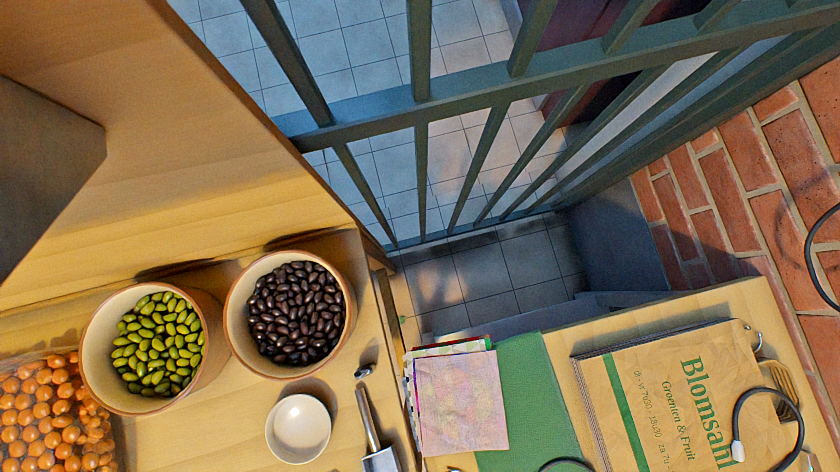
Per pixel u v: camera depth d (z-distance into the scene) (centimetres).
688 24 36.6
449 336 118.6
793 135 57.5
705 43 37.6
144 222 37.9
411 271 141.9
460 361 62.8
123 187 29.6
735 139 67.1
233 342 51.1
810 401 62.8
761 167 63.8
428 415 61.6
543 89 38.5
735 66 64.2
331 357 50.3
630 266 110.1
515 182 146.9
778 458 57.9
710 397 59.4
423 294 140.5
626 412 59.2
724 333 60.9
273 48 24.3
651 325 65.1
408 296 140.5
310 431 57.9
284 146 30.1
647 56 37.2
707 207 77.5
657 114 58.5
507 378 63.4
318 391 59.3
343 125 35.5
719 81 67.8
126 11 15.1
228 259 61.4
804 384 63.3
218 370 56.3
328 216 53.5
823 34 47.0
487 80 35.9
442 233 131.9
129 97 20.0
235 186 34.9
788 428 62.2
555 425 62.0
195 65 18.9
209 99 21.8
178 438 58.4
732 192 70.6
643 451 58.2
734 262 74.3
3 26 14.5
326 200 46.0
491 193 146.4
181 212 37.8
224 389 59.5
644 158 85.8
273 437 56.6
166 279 62.4
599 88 122.3
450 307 139.7
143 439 58.5
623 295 102.6
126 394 52.9
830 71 50.9
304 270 58.6
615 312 67.7
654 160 88.8
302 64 26.8
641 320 65.2
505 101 39.0
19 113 16.7
